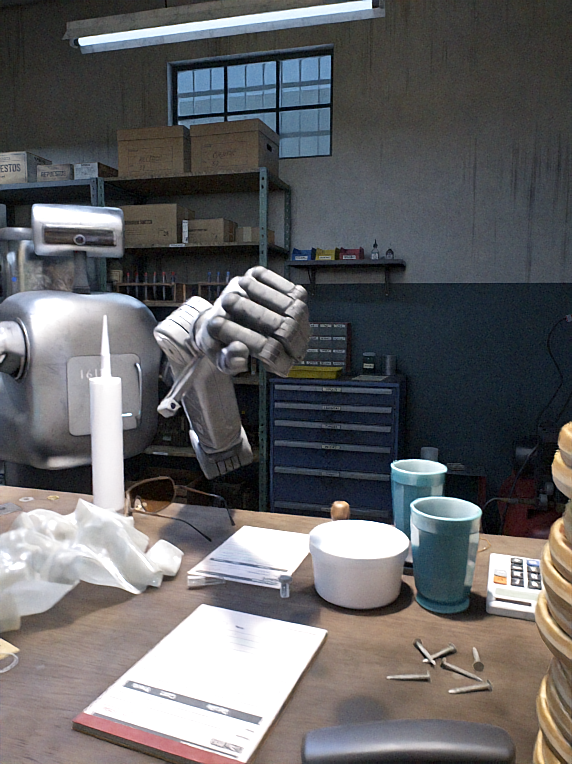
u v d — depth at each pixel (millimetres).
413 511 670
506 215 3088
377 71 3176
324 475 3003
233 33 2218
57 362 1294
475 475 3047
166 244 3112
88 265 1569
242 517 970
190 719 476
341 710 499
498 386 3193
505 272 3120
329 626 634
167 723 471
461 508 703
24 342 1278
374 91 3192
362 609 671
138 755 446
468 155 3104
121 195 3641
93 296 1384
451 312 3214
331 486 3036
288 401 3047
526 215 3062
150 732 461
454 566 649
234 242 3013
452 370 3247
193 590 714
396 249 3254
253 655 567
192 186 3291
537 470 2529
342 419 2982
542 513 2384
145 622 639
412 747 381
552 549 398
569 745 384
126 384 1405
